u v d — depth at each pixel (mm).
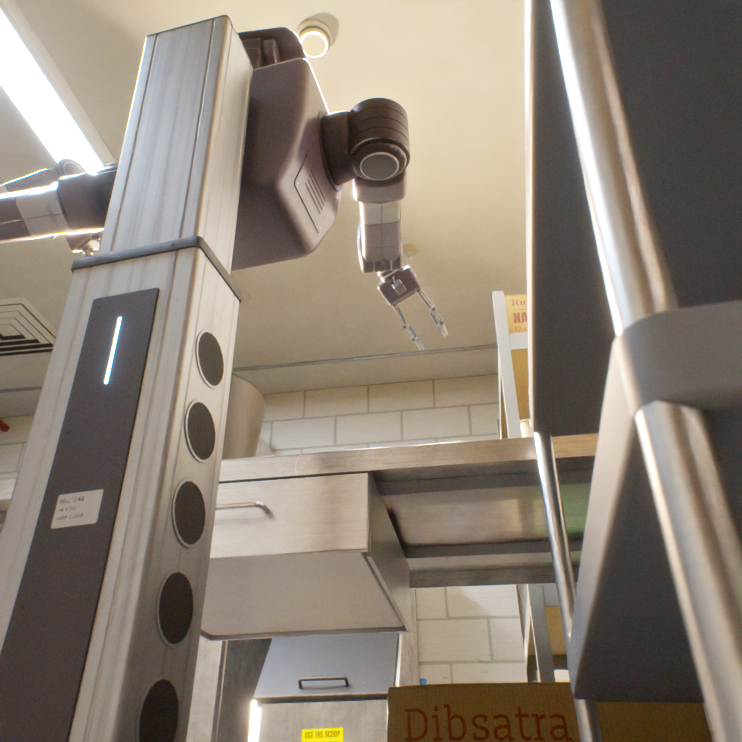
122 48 2498
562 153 627
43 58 2485
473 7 2374
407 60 2528
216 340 811
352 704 2713
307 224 1107
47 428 730
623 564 431
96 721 566
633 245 308
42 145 2768
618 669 723
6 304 3702
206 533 727
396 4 2362
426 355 4142
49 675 594
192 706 2860
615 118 347
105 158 2826
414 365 4235
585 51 374
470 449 1216
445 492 1344
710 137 617
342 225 3218
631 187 325
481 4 2366
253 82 1131
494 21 2414
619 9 521
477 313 3793
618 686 810
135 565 624
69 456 701
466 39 2465
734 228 711
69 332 790
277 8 2372
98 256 837
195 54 1019
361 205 1265
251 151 1051
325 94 2641
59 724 571
